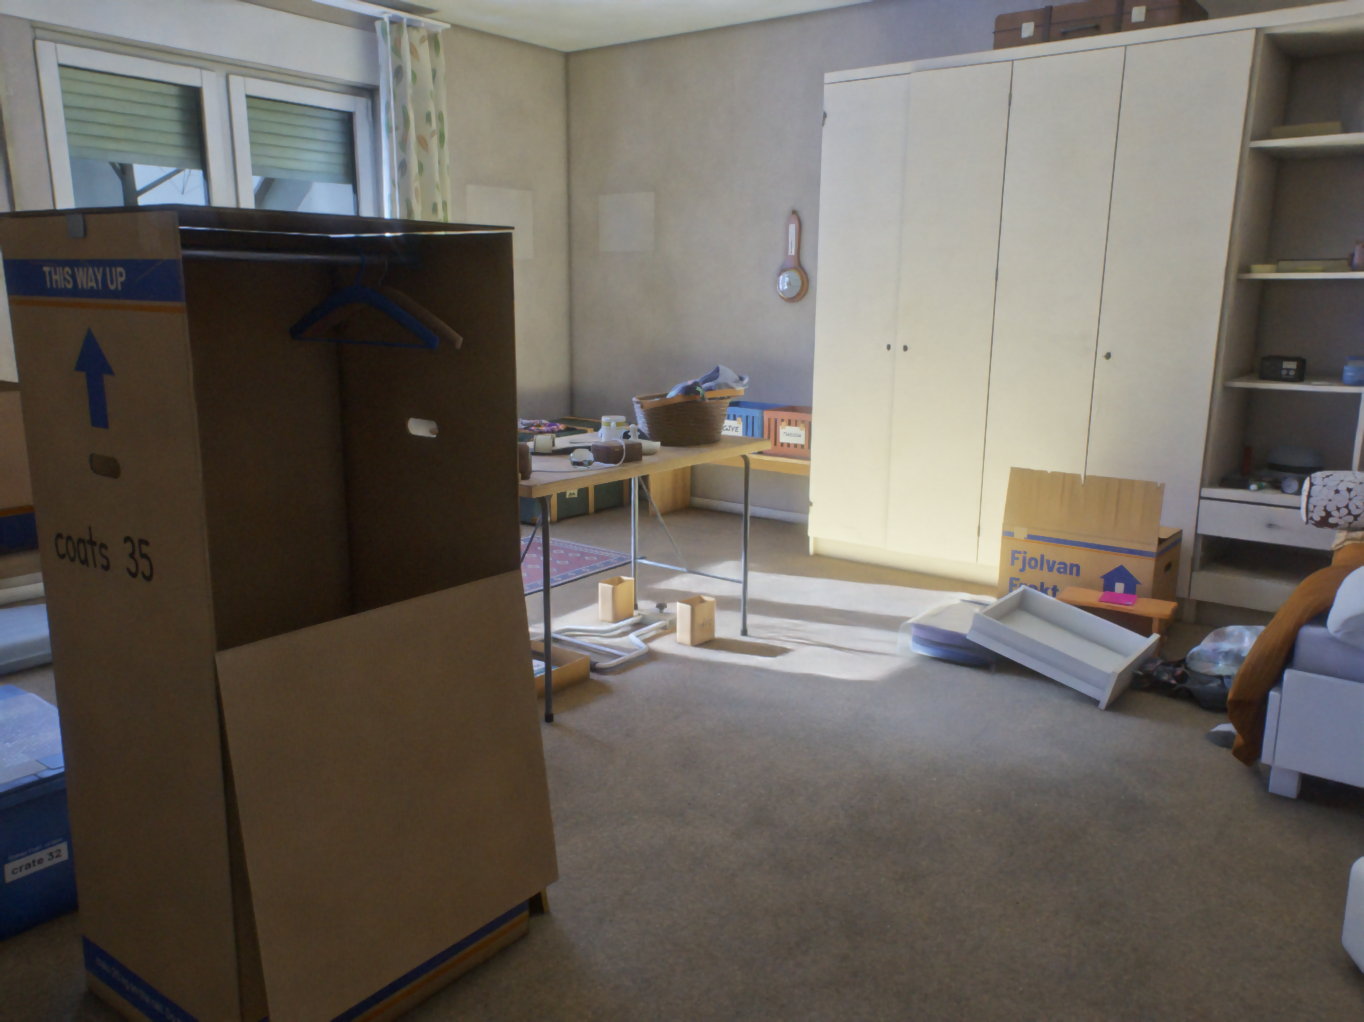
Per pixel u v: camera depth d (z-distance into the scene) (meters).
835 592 4.553
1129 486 3.837
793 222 5.560
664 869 2.395
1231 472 4.367
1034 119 4.206
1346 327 4.193
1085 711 3.306
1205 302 3.949
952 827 2.592
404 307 1.944
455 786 1.878
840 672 3.614
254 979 1.666
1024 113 4.225
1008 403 4.443
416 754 1.812
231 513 2.088
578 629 3.973
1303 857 2.486
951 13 4.934
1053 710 3.311
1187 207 3.936
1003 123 4.278
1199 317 3.968
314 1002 1.664
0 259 4.161
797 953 2.102
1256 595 4.004
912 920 2.214
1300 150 3.922
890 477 4.793
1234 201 3.857
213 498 2.055
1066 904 2.280
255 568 2.144
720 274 5.911
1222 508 4.024
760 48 5.545
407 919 1.800
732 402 5.835
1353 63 4.056
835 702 3.354
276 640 1.614
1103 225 4.115
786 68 5.474
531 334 6.390
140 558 1.623
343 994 1.704
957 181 4.414
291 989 1.633
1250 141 3.819
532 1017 1.917
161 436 1.527
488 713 1.938
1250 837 2.570
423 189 5.410
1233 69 3.786
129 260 1.499
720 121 5.757
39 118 4.206
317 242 2.158
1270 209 4.245
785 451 5.408
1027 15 4.235
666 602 4.392
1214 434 4.030
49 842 2.168
